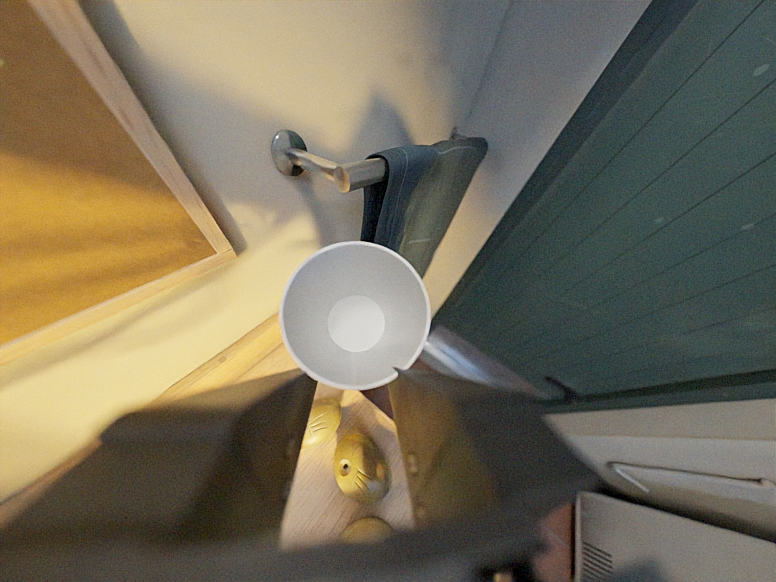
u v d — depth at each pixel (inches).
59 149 2.71
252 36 3.93
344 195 9.33
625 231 17.04
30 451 4.69
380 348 6.76
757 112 10.34
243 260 6.95
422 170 7.51
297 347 4.01
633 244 17.19
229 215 5.70
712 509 22.41
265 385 2.21
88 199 3.18
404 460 3.06
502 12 10.72
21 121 2.38
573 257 20.93
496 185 17.15
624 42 11.06
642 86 12.22
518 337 32.72
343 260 5.02
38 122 2.47
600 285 20.81
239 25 3.69
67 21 2.22
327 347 6.23
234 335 8.62
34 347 3.50
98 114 2.81
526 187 18.85
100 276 3.82
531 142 13.96
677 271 16.33
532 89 12.30
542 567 27.91
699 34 10.09
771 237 12.37
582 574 26.00
